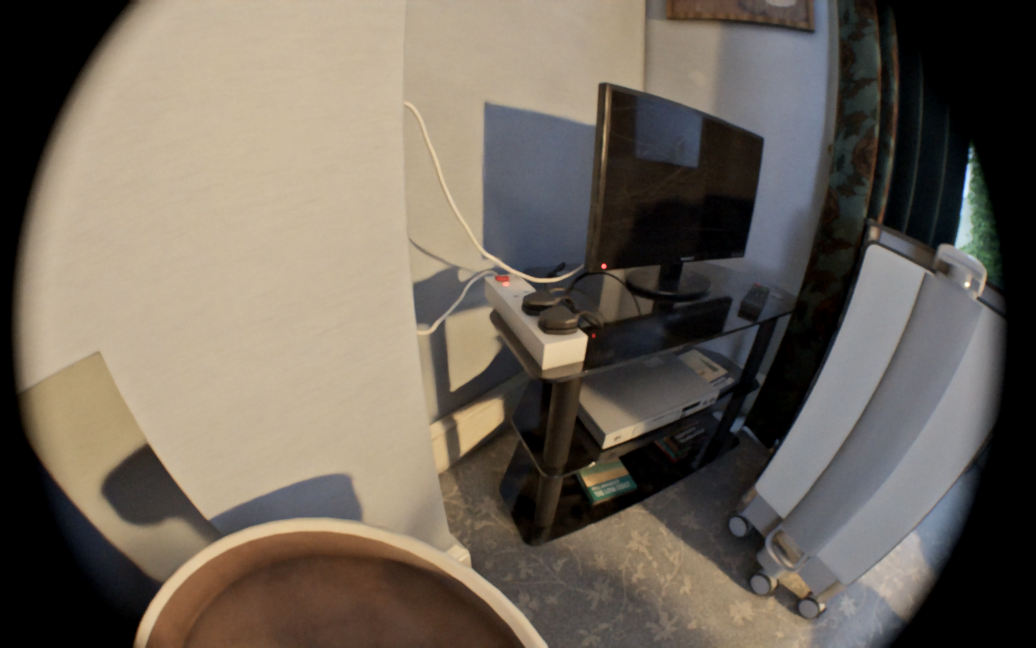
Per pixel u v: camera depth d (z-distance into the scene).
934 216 0.432
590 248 0.608
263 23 0.152
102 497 0.296
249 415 0.262
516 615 0.209
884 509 0.308
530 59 0.708
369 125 0.257
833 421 0.437
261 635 0.183
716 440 0.989
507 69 0.678
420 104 0.579
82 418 0.268
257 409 0.267
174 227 0.170
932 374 0.246
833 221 0.723
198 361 0.214
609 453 0.675
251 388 0.258
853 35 0.425
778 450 0.557
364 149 0.263
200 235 0.189
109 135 0.104
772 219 0.957
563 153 0.924
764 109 0.827
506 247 0.901
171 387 0.198
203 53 0.131
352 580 0.261
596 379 0.821
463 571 0.243
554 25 0.706
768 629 0.485
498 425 1.138
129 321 0.159
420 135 0.609
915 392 0.275
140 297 0.162
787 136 0.809
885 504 0.308
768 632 0.478
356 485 0.388
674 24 0.894
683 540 0.776
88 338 0.131
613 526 0.841
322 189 0.251
